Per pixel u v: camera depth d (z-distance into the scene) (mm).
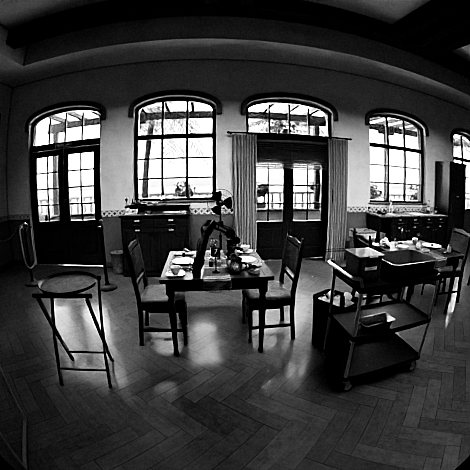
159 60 4402
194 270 2282
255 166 4796
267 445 1382
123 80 4394
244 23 3684
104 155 4571
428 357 2023
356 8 3028
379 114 5191
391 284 1684
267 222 5316
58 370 1768
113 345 2473
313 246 5503
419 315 1911
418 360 2021
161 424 1542
